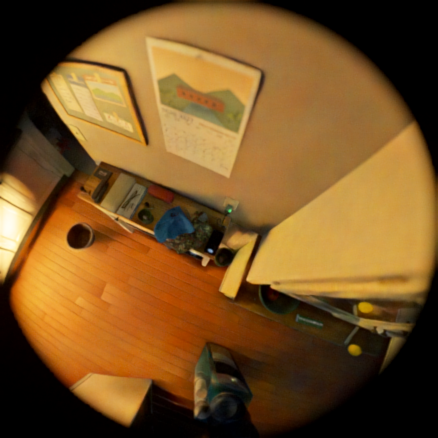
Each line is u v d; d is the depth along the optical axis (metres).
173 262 1.990
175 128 0.643
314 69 0.328
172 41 0.379
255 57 0.353
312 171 0.576
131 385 1.459
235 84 0.420
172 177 1.021
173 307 1.863
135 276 1.911
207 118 0.547
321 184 0.609
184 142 0.693
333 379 1.777
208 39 0.352
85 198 1.127
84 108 0.722
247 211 1.019
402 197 0.295
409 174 0.292
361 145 0.425
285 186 0.699
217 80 0.427
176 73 0.448
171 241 1.101
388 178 0.347
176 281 1.938
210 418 0.971
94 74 0.529
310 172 0.583
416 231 0.244
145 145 0.805
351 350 1.034
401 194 0.300
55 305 1.736
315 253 0.522
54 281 1.802
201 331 1.823
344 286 0.400
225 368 1.366
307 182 0.630
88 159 2.239
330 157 0.500
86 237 1.955
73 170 2.173
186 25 0.336
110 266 1.913
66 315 1.723
